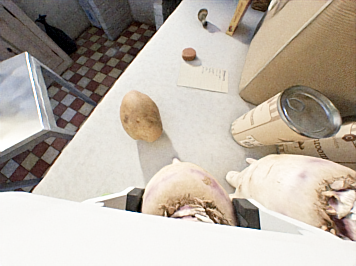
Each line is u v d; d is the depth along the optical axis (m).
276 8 0.197
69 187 0.193
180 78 0.264
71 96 1.177
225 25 0.330
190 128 0.224
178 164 0.090
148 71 0.275
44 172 0.931
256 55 0.201
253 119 0.156
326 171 0.068
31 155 0.977
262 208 0.058
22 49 0.950
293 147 0.176
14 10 0.826
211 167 0.200
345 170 0.068
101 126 0.229
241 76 0.246
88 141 0.219
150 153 0.210
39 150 0.991
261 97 0.209
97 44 1.439
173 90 0.254
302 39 0.121
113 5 1.243
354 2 0.087
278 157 0.094
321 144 0.141
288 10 0.145
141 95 0.177
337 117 0.111
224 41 0.306
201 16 0.320
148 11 1.386
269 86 0.182
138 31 1.507
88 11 1.388
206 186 0.068
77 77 1.261
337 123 0.109
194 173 0.075
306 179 0.069
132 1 1.360
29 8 1.038
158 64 0.281
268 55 0.161
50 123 0.280
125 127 0.170
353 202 0.054
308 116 0.115
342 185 0.058
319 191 0.063
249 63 0.222
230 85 0.257
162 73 0.271
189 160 0.204
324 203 0.060
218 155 0.206
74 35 1.455
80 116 1.096
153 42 0.309
